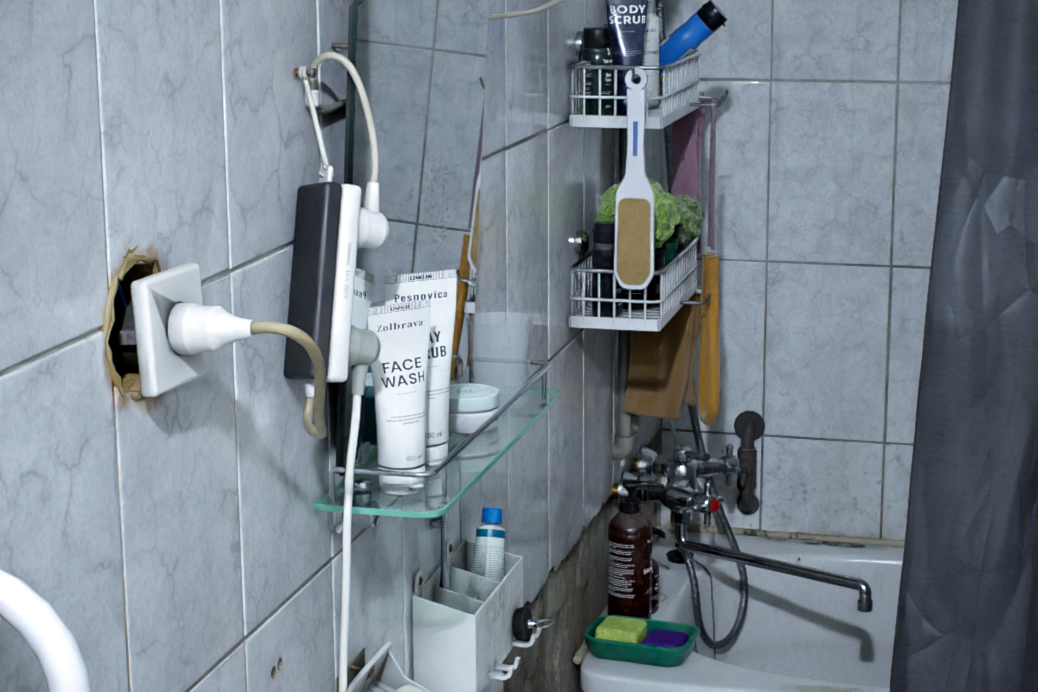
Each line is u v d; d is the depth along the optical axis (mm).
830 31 3166
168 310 1360
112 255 1315
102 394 1312
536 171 2437
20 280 1195
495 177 2252
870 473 3308
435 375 1793
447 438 1811
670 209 2668
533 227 2437
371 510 1692
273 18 1571
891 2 3131
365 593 1872
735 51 3212
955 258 2437
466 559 2195
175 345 1360
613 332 2956
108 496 1328
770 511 3367
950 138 2417
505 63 2272
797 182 3232
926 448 2510
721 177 3263
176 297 1371
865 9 3144
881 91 3166
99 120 1290
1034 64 2379
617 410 3009
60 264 1244
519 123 2343
